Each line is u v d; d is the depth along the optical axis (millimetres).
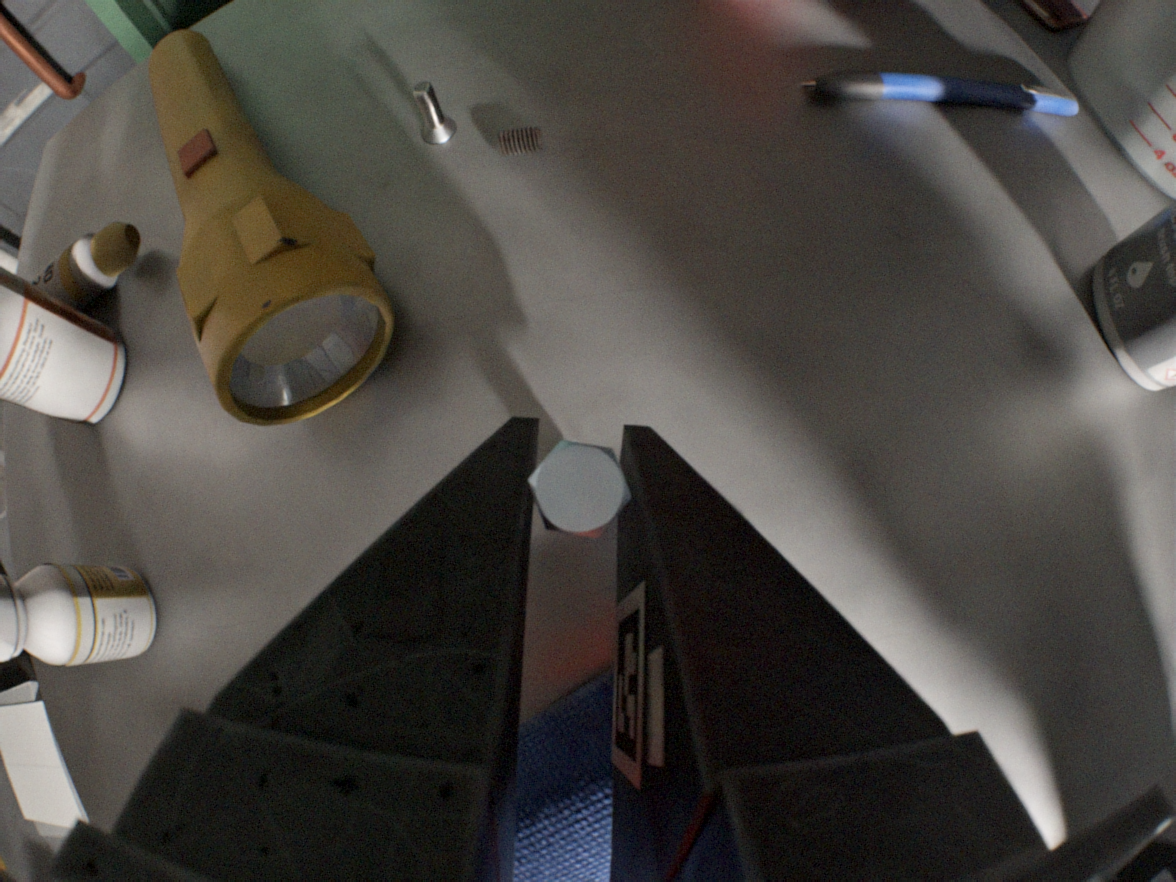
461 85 149
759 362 127
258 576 121
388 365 130
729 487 122
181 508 126
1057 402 122
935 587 115
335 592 52
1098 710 104
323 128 148
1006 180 137
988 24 156
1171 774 93
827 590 116
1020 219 134
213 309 89
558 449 79
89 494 128
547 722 105
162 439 130
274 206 95
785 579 61
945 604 114
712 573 62
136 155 155
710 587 59
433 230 138
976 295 129
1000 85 135
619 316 131
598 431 125
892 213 135
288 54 159
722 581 60
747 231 134
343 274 97
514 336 131
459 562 59
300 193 105
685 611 55
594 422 126
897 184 137
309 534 123
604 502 77
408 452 126
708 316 130
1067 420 121
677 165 139
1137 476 116
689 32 151
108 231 124
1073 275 130
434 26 156
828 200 136
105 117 165
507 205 138
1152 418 120
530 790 96
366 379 130
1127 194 137
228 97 125
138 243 135
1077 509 116
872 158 139
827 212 135
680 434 125
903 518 119
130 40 633
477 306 132
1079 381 123
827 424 124
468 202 139
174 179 114
